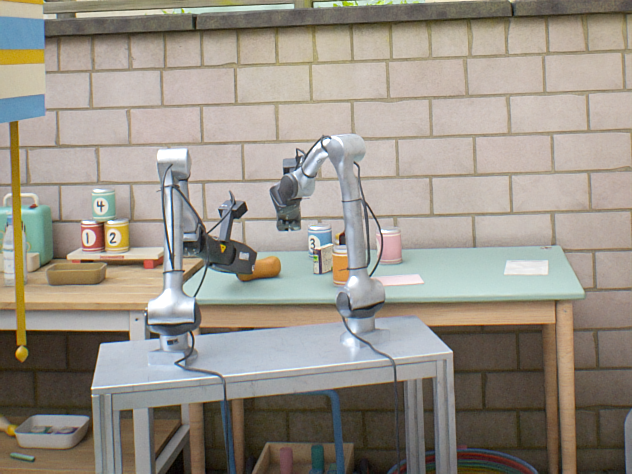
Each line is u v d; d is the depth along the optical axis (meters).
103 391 1.956
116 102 3.132
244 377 2.018
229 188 3.079
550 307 2.421
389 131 3.034
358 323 2.206
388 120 3.036
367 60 3.055
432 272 2.664
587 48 2.985
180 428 2.936
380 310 2.465
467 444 2.960
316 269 2.698
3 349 3.132
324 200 3.045
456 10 2.991
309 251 2.903
